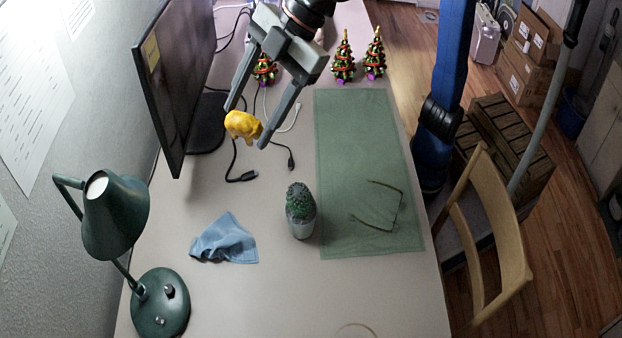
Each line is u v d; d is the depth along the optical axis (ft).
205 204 2.386
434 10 10.189
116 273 2.025
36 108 1.165
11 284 0.906
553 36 6.165
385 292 2.007
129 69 2.267
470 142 4.439
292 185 2.048
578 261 4.535
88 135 1.723
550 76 6.444
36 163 1.184
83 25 1.540
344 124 2.903
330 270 2.102
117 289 2.011
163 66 1.847
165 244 2.170
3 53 0.844
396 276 2.072
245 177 2.506
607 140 5.002
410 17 9.639
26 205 1.091
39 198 1.208
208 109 2.945
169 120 1.993
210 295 1.971
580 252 4.645
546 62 6.312
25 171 1.089
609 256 4.482
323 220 2.324
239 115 1.727
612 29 4.771
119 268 1.587
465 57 2.934
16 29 0.912
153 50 1.672
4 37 0.831
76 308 1.458
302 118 2.945
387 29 9.010
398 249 2.187
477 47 7.923
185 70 2.259
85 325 1.524
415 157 4.061
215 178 2.533
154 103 1.746
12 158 0.982
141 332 1.712
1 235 0.874
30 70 1.080
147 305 1.813
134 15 2.250
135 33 2.309
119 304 2.011
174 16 1.951
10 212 0.956
